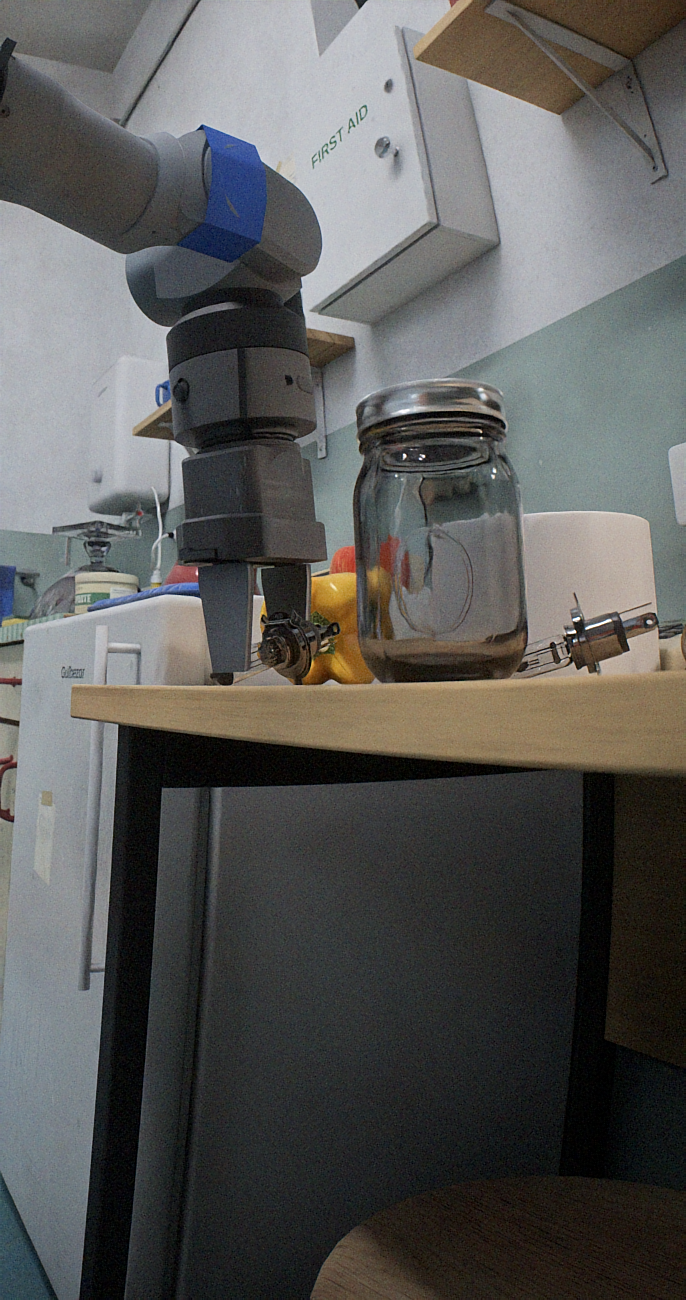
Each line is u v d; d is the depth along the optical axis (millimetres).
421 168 1075
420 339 1247
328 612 574
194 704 468
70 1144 758
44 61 3032
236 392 474
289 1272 623
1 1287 776
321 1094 676
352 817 751
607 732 203
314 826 741
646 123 822
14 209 2839
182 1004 674
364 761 682
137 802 632
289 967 702
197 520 460
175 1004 673
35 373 2708
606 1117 648
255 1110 661
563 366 953
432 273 1183
